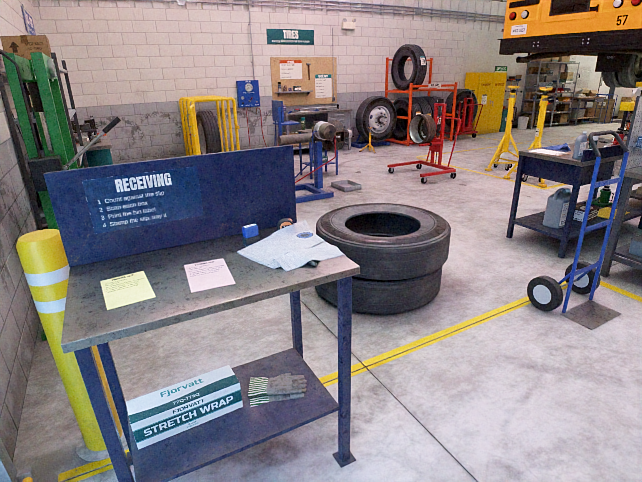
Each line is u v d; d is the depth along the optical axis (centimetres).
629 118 396.4
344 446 173.7
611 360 234.0
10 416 188.5
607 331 260.8
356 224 359.8
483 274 341.3
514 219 407.1
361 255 268.3
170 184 151.6
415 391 216.8
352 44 911.5
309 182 648.9
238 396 164.1
